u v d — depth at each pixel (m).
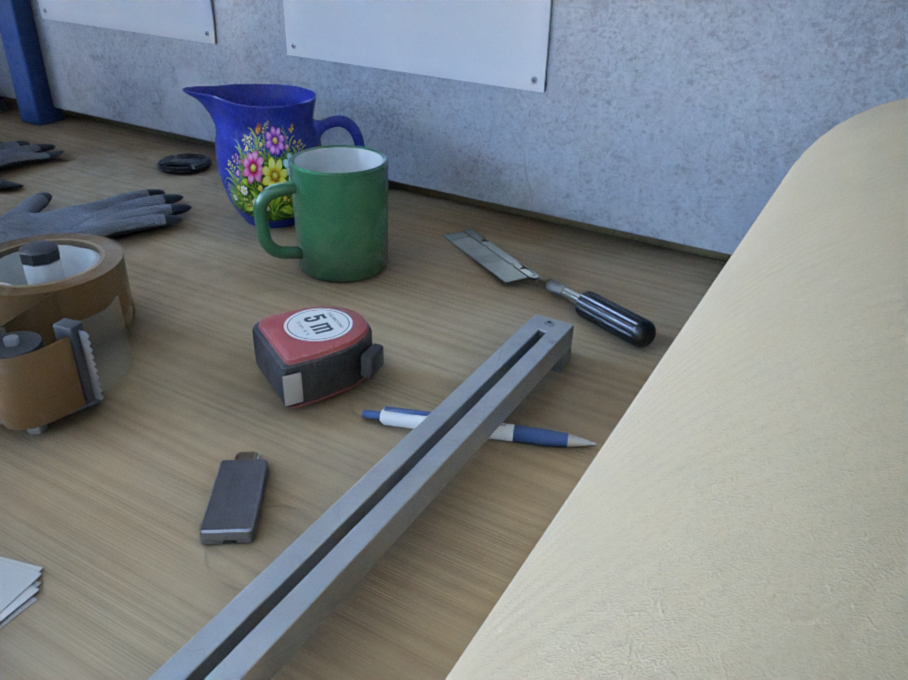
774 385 0.147
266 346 0.498
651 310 0.638
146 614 0.360
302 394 0.487
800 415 0.134
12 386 0.443
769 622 0.094
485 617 0.364
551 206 0.758
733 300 0.207
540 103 0.719
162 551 0.394
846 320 0.163
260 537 0.404
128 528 0.407
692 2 0.620
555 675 0.100
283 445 0.471
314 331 0.507
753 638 0.092
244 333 0.587
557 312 0.630
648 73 0.660
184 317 0.605
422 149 0.803
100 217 0.751
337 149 0.682
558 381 0.541
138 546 0.396
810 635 0.091
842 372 0.144
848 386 0.139
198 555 0.392
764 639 0.092
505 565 0.392
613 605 0.107
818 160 0.319
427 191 0.868
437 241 0.750
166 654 0.342
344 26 0.783
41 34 1.017
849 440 0.124
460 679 0.119
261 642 0.312
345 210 0.631
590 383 0.540
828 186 0.266
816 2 0.579
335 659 0.342
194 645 0.310
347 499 0.387
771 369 0.154
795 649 0.090
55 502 0.422
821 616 0.093
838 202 0.242
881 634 0.090
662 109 0.667
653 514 0.124
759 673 0.088
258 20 0.836
